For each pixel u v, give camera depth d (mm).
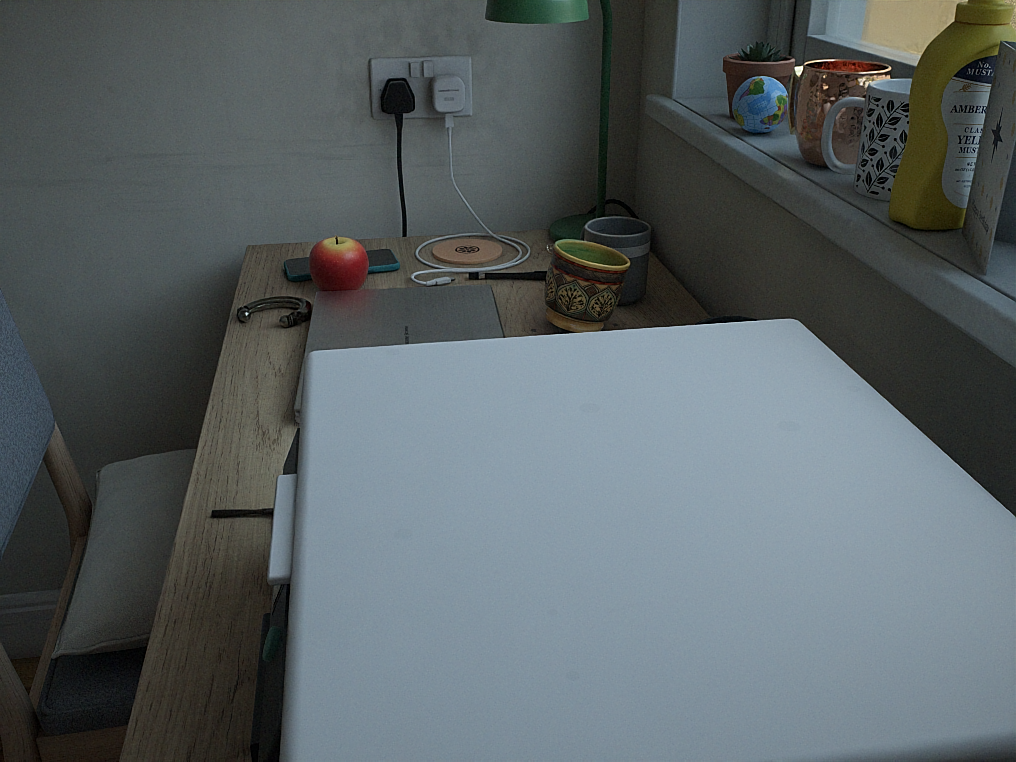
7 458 1046
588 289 1099
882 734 388
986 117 756
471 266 1363
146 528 1076
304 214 1489
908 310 801
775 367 690
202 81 1386
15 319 1490
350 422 622
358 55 1403
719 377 677
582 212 1556
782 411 631
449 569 485
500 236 1474
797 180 951
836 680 414
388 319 1139
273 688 461
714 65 1336
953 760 383
